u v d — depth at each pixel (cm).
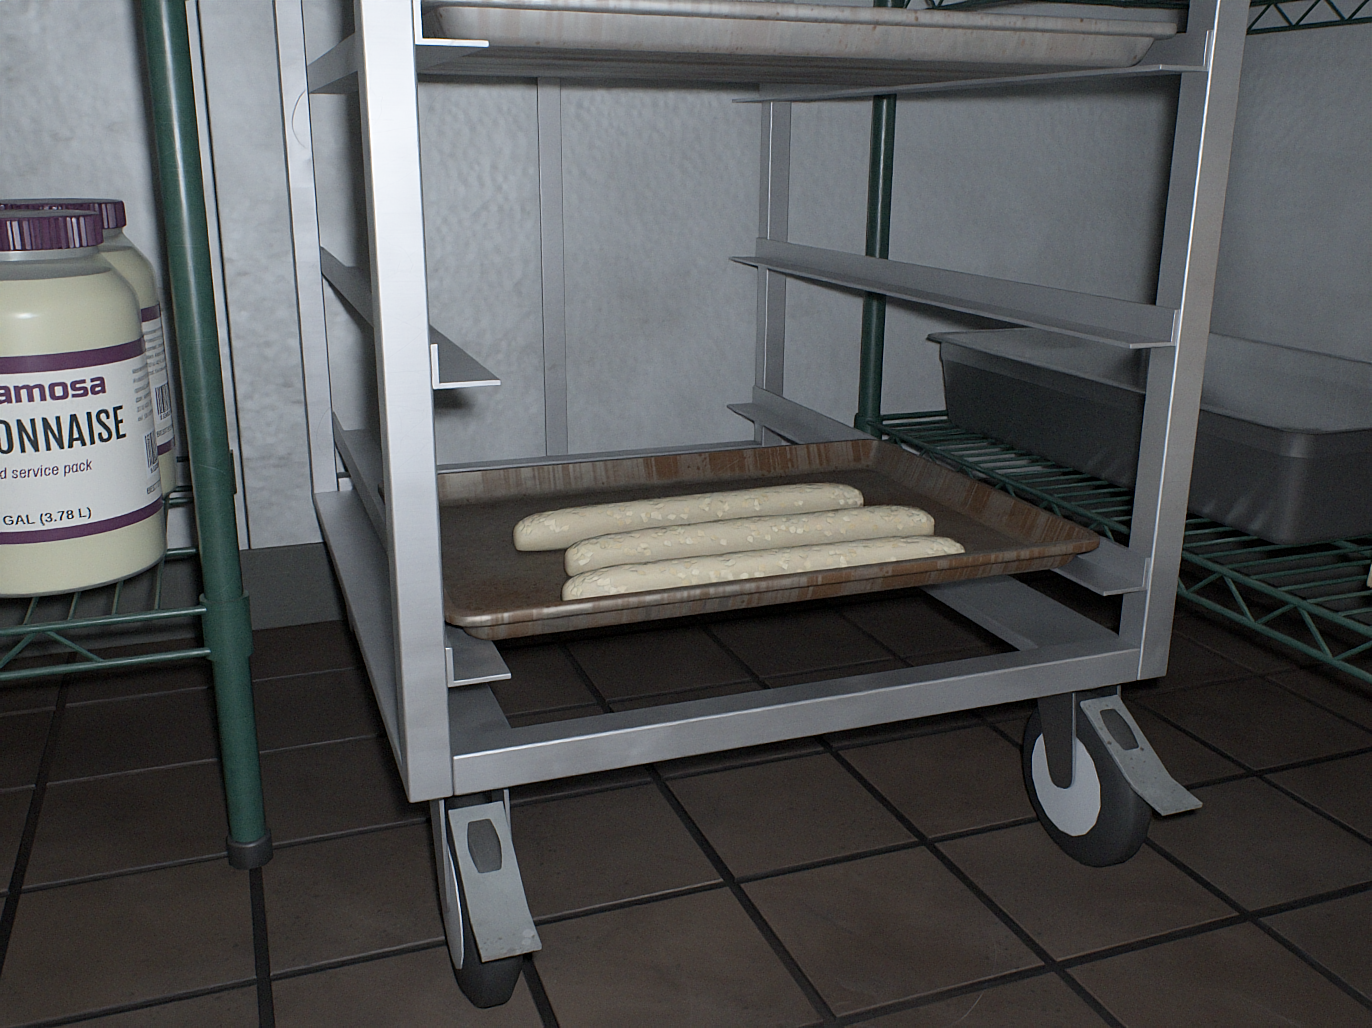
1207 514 103.6
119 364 84.9
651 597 74.7
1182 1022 74.2
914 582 82.8
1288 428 92.3
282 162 122.0
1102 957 80.8
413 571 65.7
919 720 113.1
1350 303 135.8
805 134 140.1
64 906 84.7
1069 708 87.6
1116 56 75.3
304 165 117.9
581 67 80.6
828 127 140.8
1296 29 136.5
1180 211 78.1
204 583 83.9
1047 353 142.9
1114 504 168.8
